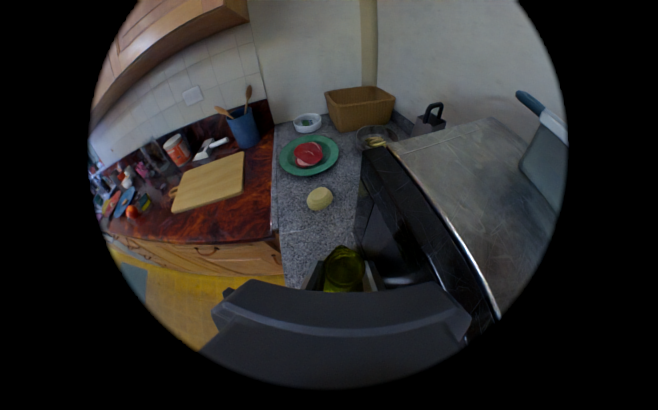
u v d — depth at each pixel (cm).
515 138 14.7
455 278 5.6
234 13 30.4
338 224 36.5
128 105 38.6
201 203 40.7
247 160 59.4
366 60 71.6
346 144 61.9
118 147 45.2
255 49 55.4
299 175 48.0
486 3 12.2
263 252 46.9
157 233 29.4
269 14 47.4
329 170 51.7
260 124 77.3
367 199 18.0
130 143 50.4
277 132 74.5
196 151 69.6
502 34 13.2
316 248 31.9
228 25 40.7
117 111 34.7
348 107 58.9
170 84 47.8
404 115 65.0
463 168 12.4
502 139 15.0
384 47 62.6
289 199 43.6
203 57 48.2
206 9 20.4
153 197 42.6
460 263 6.2
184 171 56.6
